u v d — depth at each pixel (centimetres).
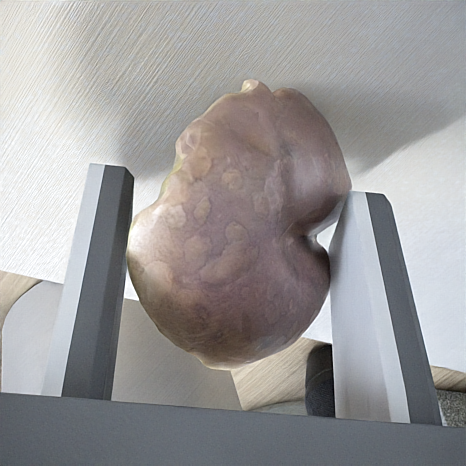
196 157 13.8
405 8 15.1
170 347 28.6
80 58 14.4
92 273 13.0
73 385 11.3
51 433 9.6
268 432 10.0
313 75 15.9
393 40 15.7
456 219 21.1
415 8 15.2
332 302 16.3
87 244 13.5
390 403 11.9
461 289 24.0
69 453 9.5
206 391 28.2
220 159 13.9
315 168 15.1
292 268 15.1
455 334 26.3
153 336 28.7
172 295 13.7
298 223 15.3
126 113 15.6
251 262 14.1
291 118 15.0
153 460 9.6
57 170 16.4
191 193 13.5
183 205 13.5
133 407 10.0
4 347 31.2
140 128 16.0
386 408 12.0
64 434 9.6
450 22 15.7
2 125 15.2
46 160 16.1
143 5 13.8
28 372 28.6
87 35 14.0
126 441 9.7
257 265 14.2
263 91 14.7
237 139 14.1
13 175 16.3
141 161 16.8
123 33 14.2
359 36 15.4
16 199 16.8
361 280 14.1
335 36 15.3
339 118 17.1
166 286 13.7
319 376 38.7
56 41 14.0
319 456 9.9
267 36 14.9
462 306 24.9
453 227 21.3
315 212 15.5
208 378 28.8
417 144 18.3
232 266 14.0
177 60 14.9
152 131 16.2
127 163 16.7
